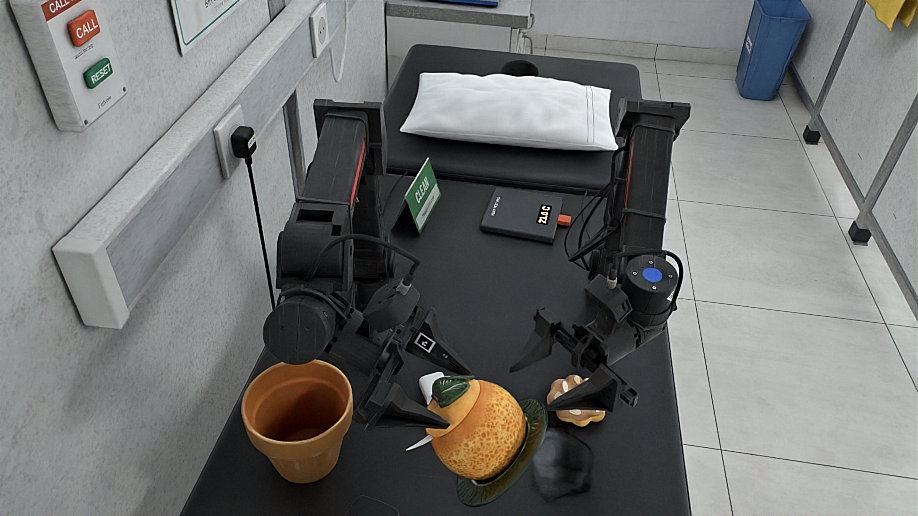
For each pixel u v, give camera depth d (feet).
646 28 12.459
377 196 3.383
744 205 9.203
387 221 4.729
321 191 2.547
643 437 3.445
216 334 4.040
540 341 2.843
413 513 3.087
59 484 2.780
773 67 11.173
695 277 8.035
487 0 7.033
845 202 9.341
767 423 6.471
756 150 10.319
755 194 9.414
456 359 2.610
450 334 3.940
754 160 10.097
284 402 3.245
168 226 3.025
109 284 2.639
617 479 3.259
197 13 3.352
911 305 7.257
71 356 2.747
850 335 7.406
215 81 3.601
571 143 5.271
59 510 2.803
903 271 7.478
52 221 2.544
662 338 3.982
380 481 3.204
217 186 3.447
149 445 3.437
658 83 11.953
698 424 6.427
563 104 5.450
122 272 2.723
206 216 3.734
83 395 2.856
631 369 3.786
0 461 2.442
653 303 2.753
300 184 5.144
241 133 3.448
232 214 4.057
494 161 5.305
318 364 3.181
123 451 3.210
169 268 3.412
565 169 5.246
